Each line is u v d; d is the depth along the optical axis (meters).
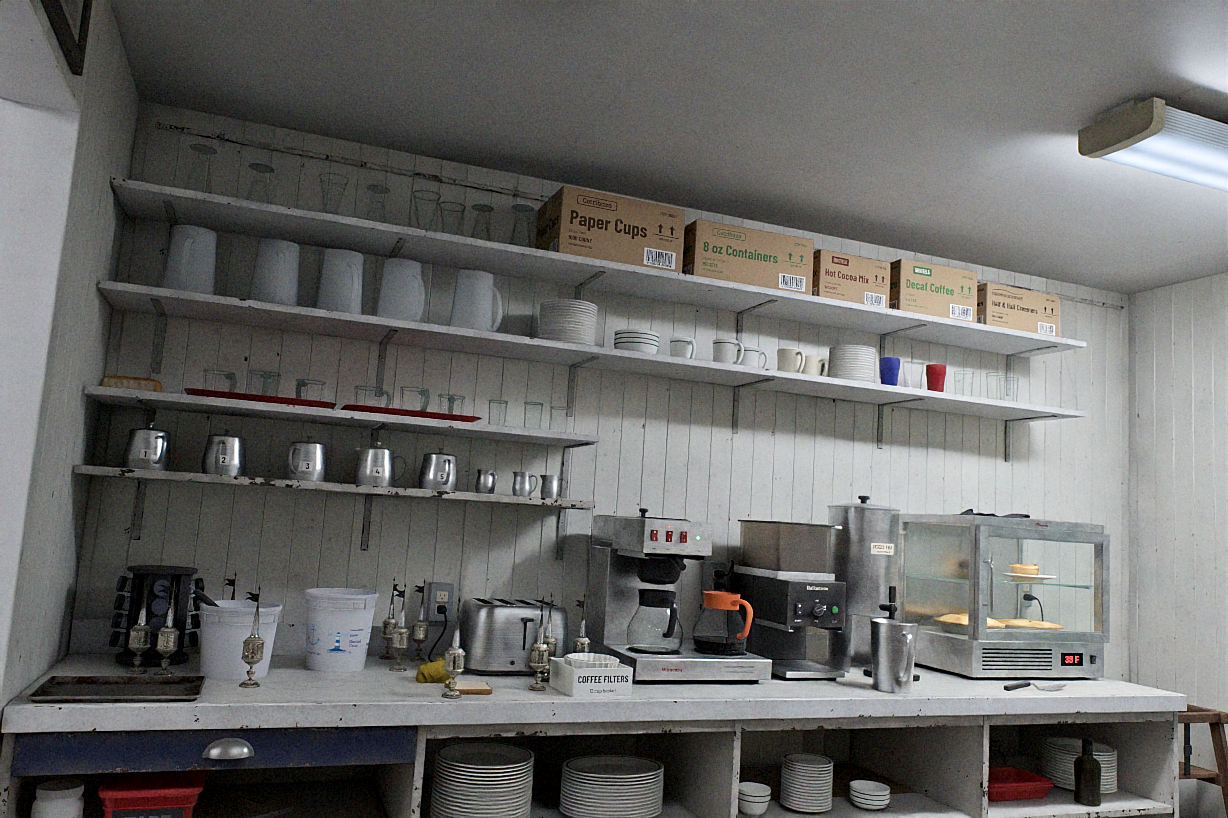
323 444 2.584
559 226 2.826
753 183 3.024
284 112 2.703
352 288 2.849
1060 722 2.860
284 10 2.138
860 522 3.075
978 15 1.979
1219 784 3.356
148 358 2.627
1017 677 3.169
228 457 2.491
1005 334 3.409
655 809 2.520
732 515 3.253
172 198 2.447
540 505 2.907
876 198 3.088
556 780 2.835
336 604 2.458
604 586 2.835
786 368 3.141
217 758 1.972
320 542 2.752
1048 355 3.848
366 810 2.458
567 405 3.060
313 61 2.377
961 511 3.615
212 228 2.699
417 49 2.281
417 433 2.884
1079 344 3.522
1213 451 3.612
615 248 2.882
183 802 2.012
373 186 2.899
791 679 2.795
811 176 2.933
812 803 2.653
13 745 1.877
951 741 2.869
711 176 2.986
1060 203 3.027
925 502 3.560
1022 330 3.465
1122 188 2.870
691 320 3.261
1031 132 2.522
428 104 2.587
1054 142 2.575
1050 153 2.648
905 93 2.347
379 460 2.627
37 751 1.878
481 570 2.917
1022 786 2.935
